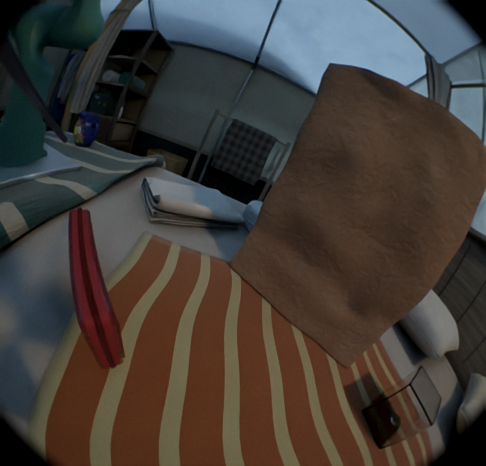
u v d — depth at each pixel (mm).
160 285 197
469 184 82
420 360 217
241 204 662
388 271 155
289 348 190
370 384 153
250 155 1740
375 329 164
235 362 150
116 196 321
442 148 102
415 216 133
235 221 419
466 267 327
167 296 189
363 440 68
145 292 177
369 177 163
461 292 316
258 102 1737
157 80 1598
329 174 191
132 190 377
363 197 171
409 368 191
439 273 115
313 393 135
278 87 1654
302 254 227
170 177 582
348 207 181
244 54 1453
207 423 84
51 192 181
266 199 248
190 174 1832
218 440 72
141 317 149
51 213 167
